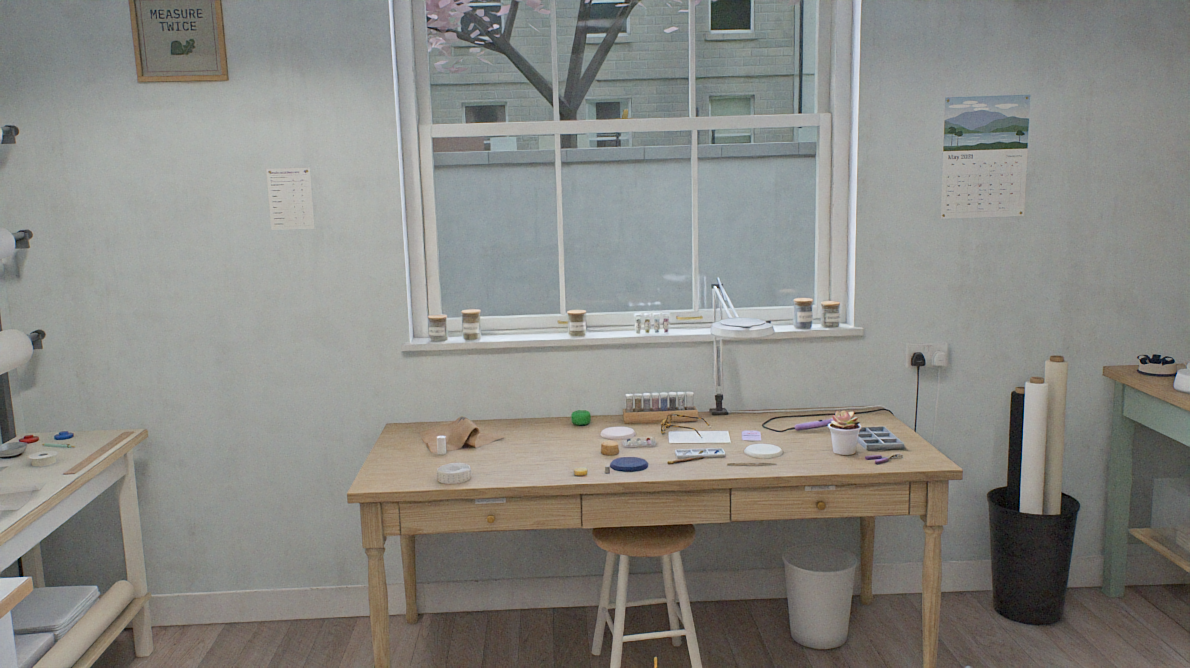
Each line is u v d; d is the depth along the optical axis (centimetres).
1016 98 361.5
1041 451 355.9
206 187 357.0
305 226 360.5
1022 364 379.0
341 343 368.5
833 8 367.5
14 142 338.2
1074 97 362.3
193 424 371.8
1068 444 385.1
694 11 369.2
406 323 368.0
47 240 358.3
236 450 374.1
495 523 306.0
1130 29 358.8
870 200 366.1
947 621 369.3
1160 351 379.9
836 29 364.9
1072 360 379.4
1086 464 386.8
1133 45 359.8
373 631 310.8
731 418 365.3
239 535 379.9
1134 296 375.9
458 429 343.9
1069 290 374.6
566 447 336.5
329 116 354.2
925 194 366.4
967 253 370.8
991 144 364.0
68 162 353.9
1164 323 378.1
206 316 365.0
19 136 351.8
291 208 359.2
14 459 328.5
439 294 379.1
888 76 358.6
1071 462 386.5
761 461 316.5
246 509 378.2
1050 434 361.4
